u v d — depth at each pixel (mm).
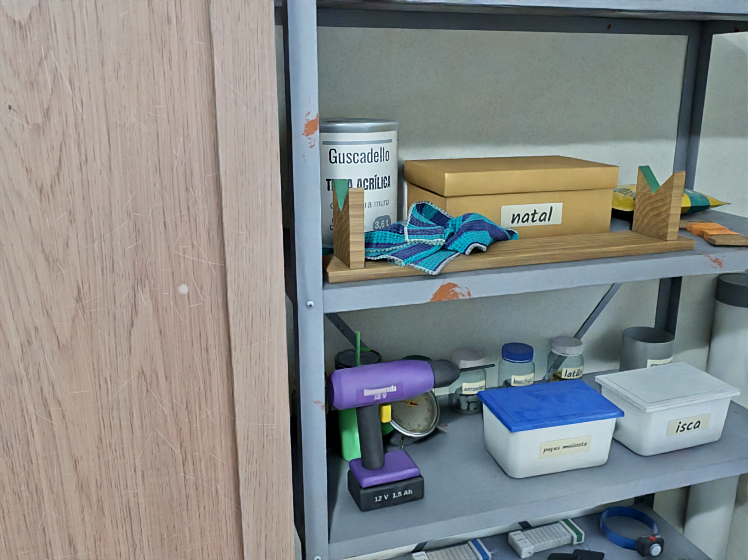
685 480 1129
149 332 644
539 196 1098
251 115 613
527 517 1043
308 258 822
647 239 1043
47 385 627
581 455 1114
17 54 552
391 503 1022
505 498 1047
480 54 1242
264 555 737
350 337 1305
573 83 1315
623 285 1478
